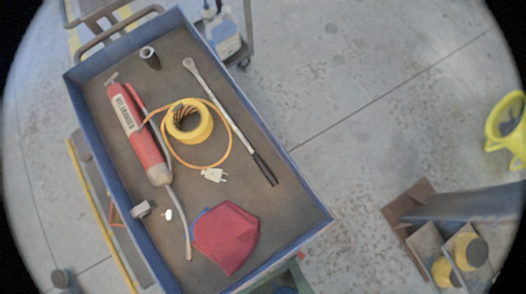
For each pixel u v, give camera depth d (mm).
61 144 1390
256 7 1637
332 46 1547
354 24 1596
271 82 1481
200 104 607
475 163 1337
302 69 1503
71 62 1549
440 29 1597
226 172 613
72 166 1353
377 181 1318
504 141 1169
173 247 567
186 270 553
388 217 1252
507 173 1316
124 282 1188
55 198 1303
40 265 1195
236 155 624
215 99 646
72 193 1311
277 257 531
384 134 1389
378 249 1225
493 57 1545
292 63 1514
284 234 573
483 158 1344
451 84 1476
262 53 1535
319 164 1346
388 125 1403
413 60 1522
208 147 630
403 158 1350
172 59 702
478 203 824
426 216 1049
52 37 1622
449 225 873
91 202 1184
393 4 1651
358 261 1212
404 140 1378
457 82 1481
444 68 1508
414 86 1471
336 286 1181
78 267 1202
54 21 1670
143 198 597
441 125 1401
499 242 640
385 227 1254
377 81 1479
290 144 1377
